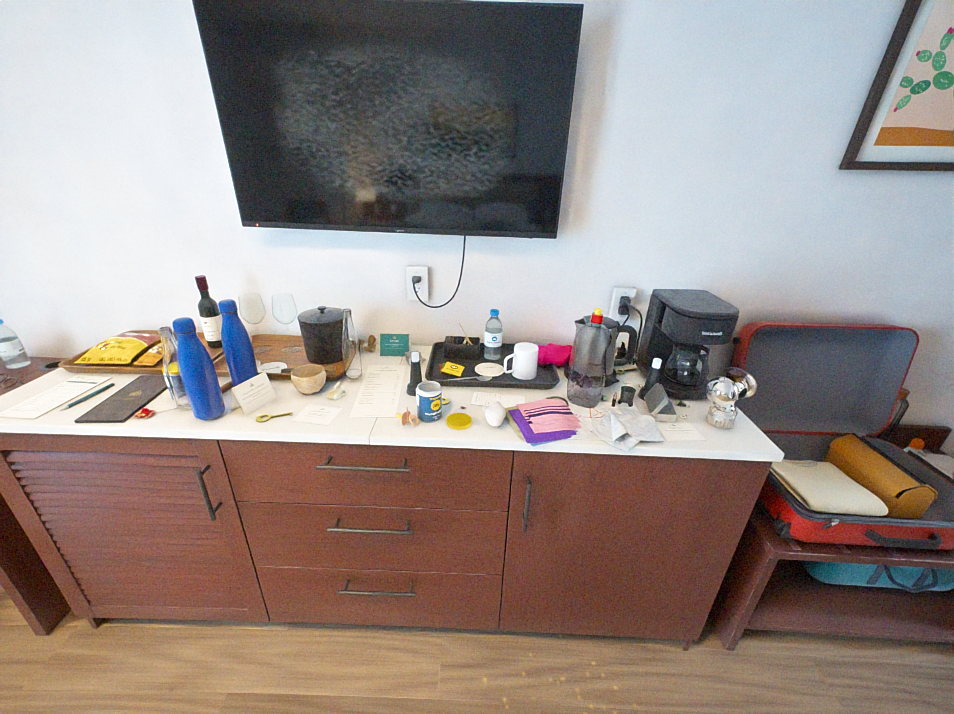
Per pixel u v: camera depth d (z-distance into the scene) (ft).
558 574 4.015
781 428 4.851
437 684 4.224
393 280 4.653
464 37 3.486
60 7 3.684
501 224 4.126
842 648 4.702
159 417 3.453
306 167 3.944
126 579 4.213
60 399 3.631
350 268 4.605
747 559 4.268
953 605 4.803
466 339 4.340
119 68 3.859
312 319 4.186
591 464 3.425
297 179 3.992
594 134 3.985
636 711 4.084
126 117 4.027
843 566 4.727
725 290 4.617
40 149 4.171
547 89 3.629
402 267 4.586
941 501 4.201
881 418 4.813
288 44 3.538
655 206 4.253
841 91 3.807
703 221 4.307
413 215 4.108
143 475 3.613
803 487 4.117
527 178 3.938
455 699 4.116
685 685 4.300
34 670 4.284
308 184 4.009
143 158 4.177
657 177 4.136
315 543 3.905
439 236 4.431
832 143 3.984
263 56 3.579
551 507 3.642
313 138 3.837
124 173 4.243
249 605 4.319
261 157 3.918
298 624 4.712
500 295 4.700
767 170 4.091
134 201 4.357
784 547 3.892
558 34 3.463
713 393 3.380
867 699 4.277
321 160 3.915
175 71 3.855
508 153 3.850
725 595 4.617
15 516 3.819
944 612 4.723
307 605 4.303
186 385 3.240
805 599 4.775
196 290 4.761
